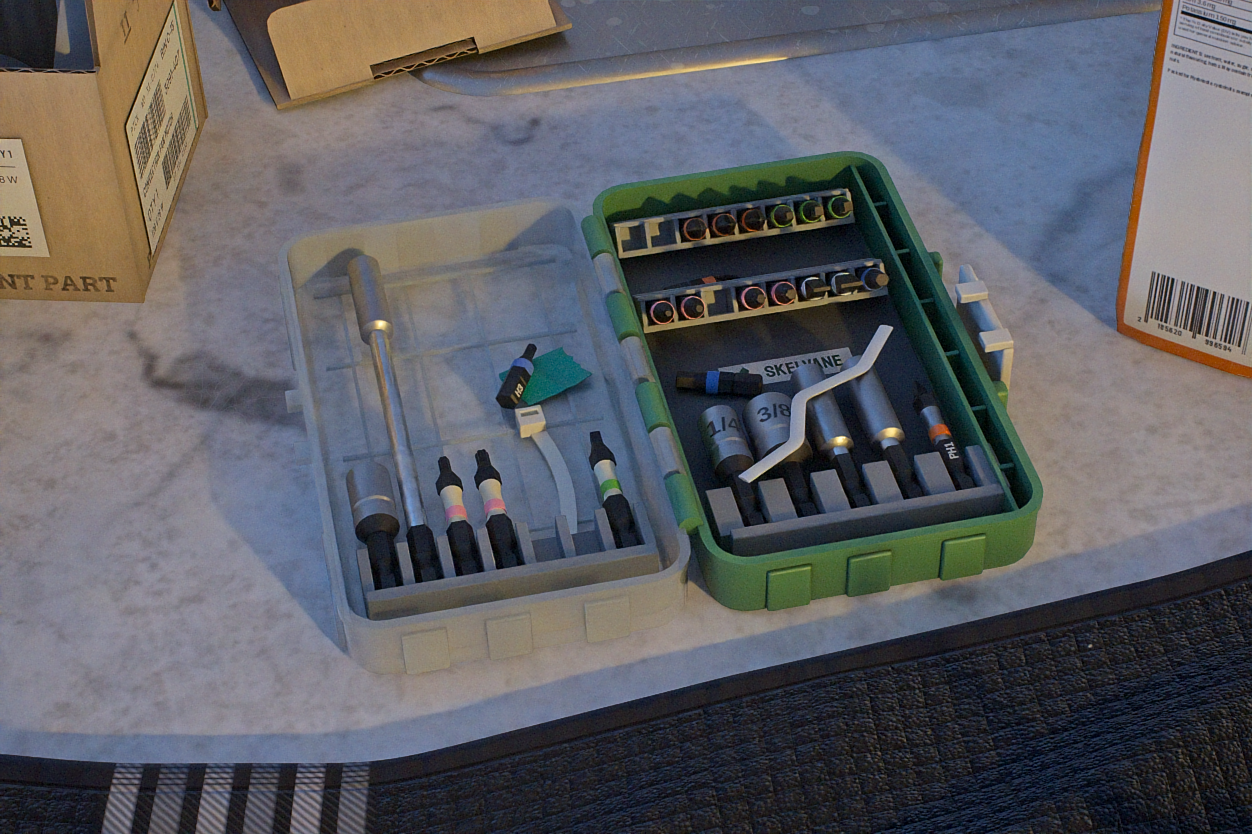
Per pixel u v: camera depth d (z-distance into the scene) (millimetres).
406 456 654
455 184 768
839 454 650
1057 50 816
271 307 725
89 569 645
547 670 614
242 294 729
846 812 573
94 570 644
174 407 692
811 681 602
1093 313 714
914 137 781
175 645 624
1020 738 589
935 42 821
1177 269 677
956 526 620
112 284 723
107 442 682
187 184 771
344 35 805
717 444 652
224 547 650
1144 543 643
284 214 758
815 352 698
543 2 820
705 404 683
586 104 799
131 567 645
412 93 806
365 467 646
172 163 753
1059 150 774
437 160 778
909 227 712
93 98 675
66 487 669
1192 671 602
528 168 773
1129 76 804
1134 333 701
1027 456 639
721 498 637
